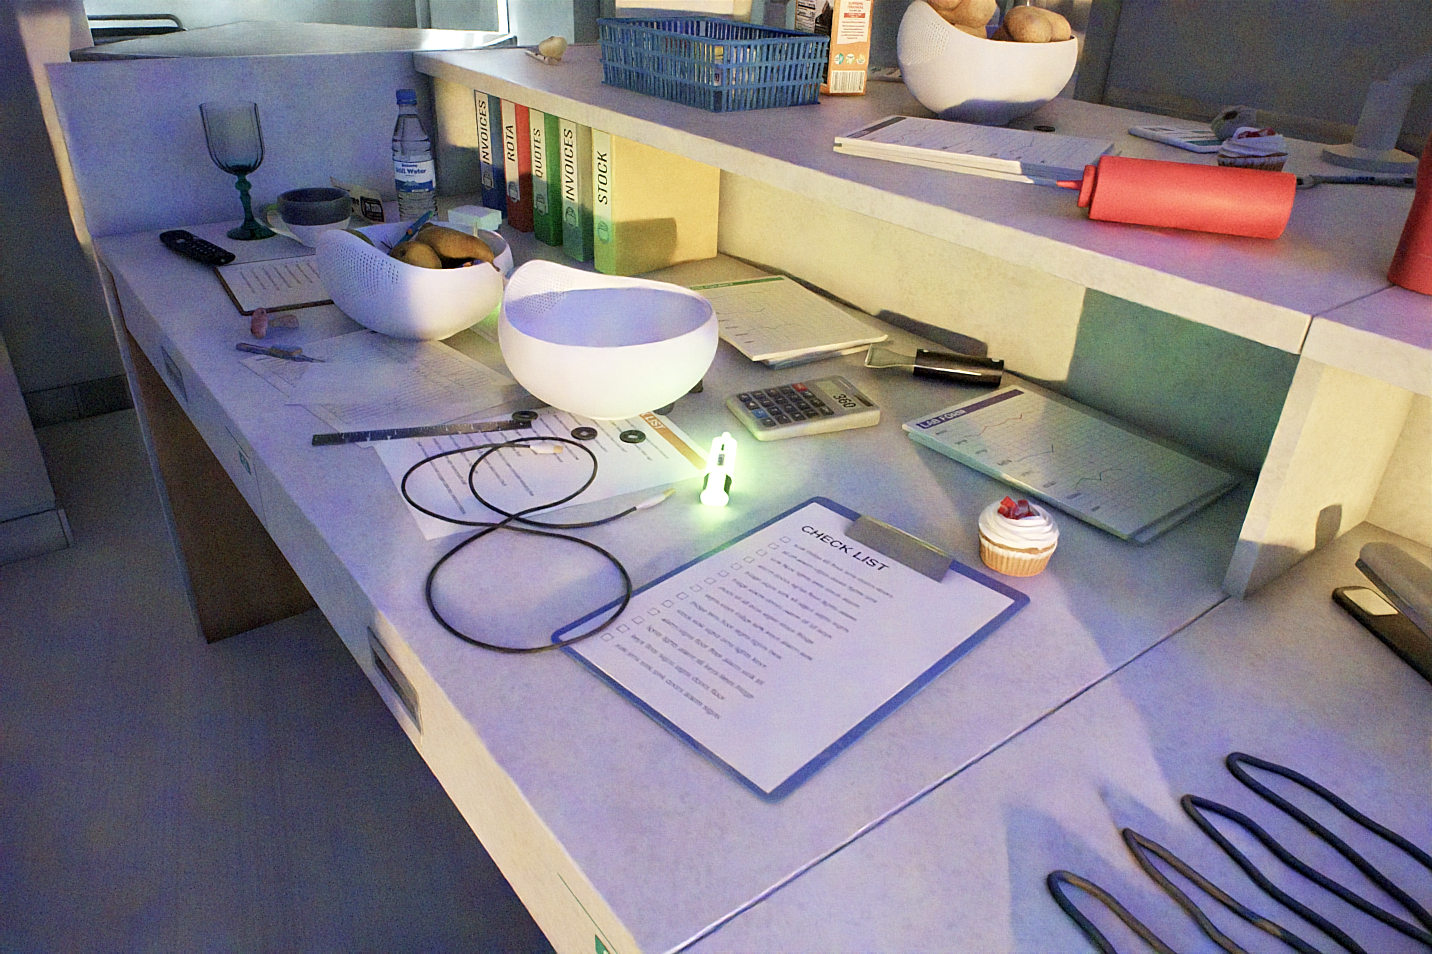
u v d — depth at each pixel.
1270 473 0.786
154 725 1.772
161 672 1.893
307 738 1.759
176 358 1.238
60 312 2.659
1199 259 0.815
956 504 0.955
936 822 0.615
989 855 0.594
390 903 1.476
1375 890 0.583
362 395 1.111
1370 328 0.684
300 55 1.674
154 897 1.469
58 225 2.577
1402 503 0.930
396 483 0.948
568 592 0.807
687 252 1.580
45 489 2.162
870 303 1.405
